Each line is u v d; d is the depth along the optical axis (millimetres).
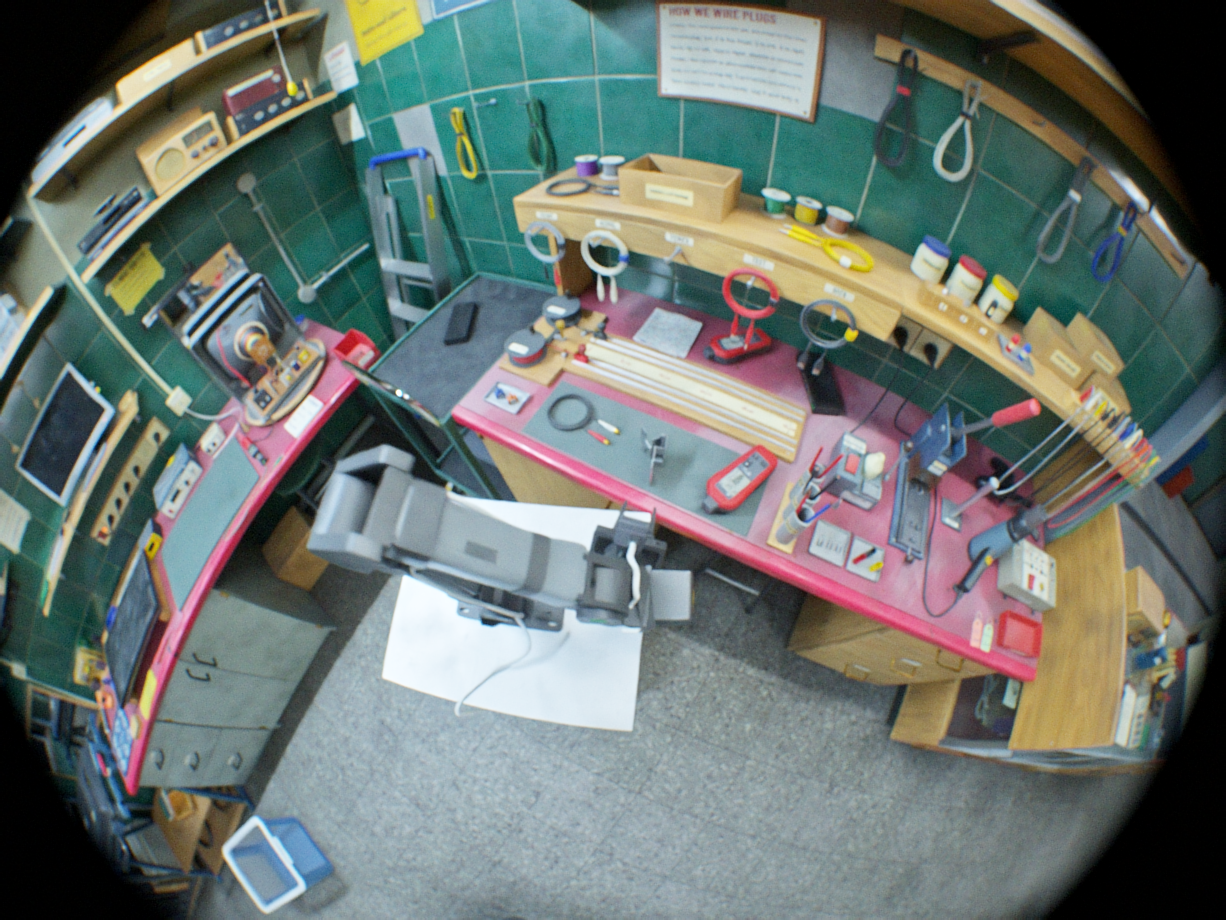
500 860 861
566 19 446
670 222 585
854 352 819
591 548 518
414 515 257
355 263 1425
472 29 503
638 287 1049
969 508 636
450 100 720
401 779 1035
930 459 593
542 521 682
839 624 933
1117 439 246
